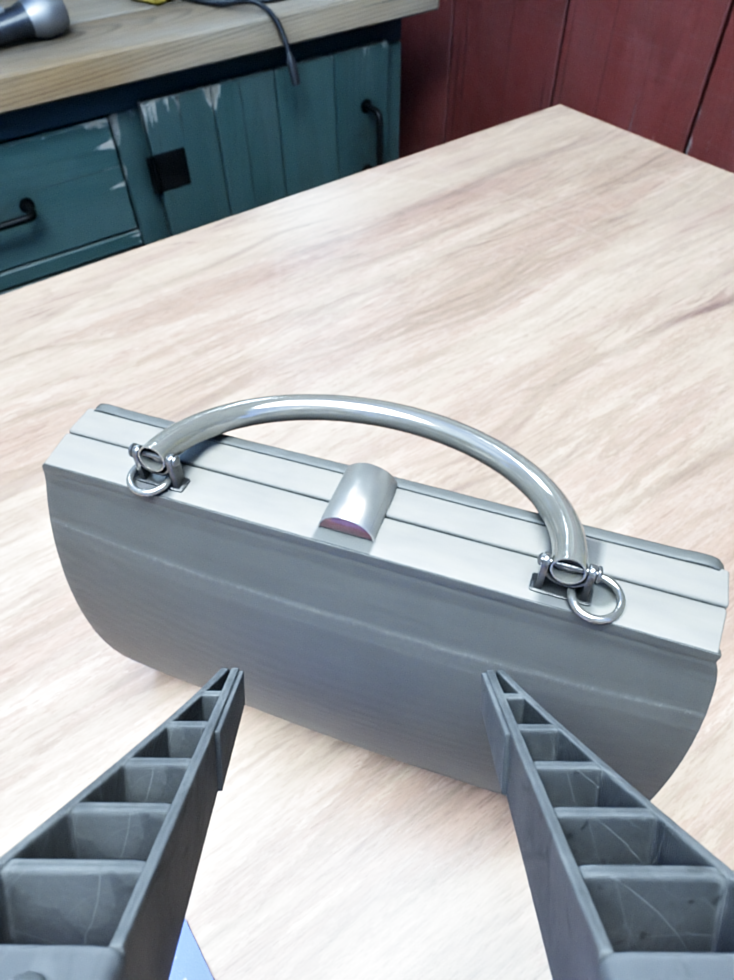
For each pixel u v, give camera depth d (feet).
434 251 1.816
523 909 0.822
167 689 1.018
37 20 2.644
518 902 0.827
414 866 0.856
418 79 4.308
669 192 2.001
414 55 4.244
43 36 2.708
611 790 0.381
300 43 3.199
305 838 0.880
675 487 1.255
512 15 3.527
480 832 0.880
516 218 1.921
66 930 0.318
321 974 0.785
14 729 0.983
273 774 0.933
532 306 1.641
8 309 1.684
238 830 0.888
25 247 3.053
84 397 1.459
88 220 3.137
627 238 1.836
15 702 1.010
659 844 0.347
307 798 0.912
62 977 0.255
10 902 0.314
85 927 0.317
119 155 3.056
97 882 0.311
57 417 1.420
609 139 2.251
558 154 2.186
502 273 1.738
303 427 1.383
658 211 1.929
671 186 2.025
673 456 1.306
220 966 0.792
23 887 0.312
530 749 0.434
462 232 1.877
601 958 0.267
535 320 1.603
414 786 0.919
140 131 3.035
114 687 1.022
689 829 0.876
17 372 1.520
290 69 2.992
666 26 2.915
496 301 1.658
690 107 2.982
